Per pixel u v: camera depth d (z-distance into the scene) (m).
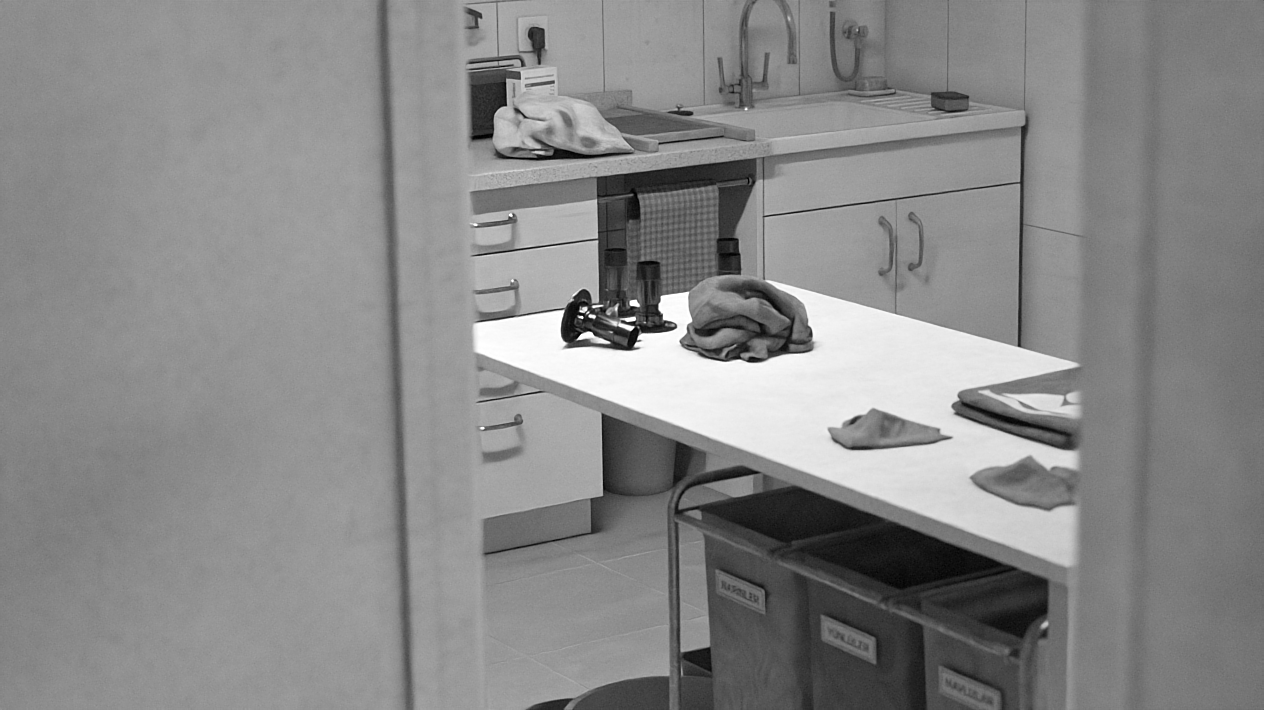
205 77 2.274
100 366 2.273
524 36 6.524
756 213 6.297
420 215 2.445
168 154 2.269
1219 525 1.524
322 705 2.446
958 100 6.692
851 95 7.038
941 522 3.549
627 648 5.470
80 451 2.278
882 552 4.041
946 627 3.627
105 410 2.283
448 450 2.521
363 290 2.389
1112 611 1.590
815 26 7.013
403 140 2.421
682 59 6.802
